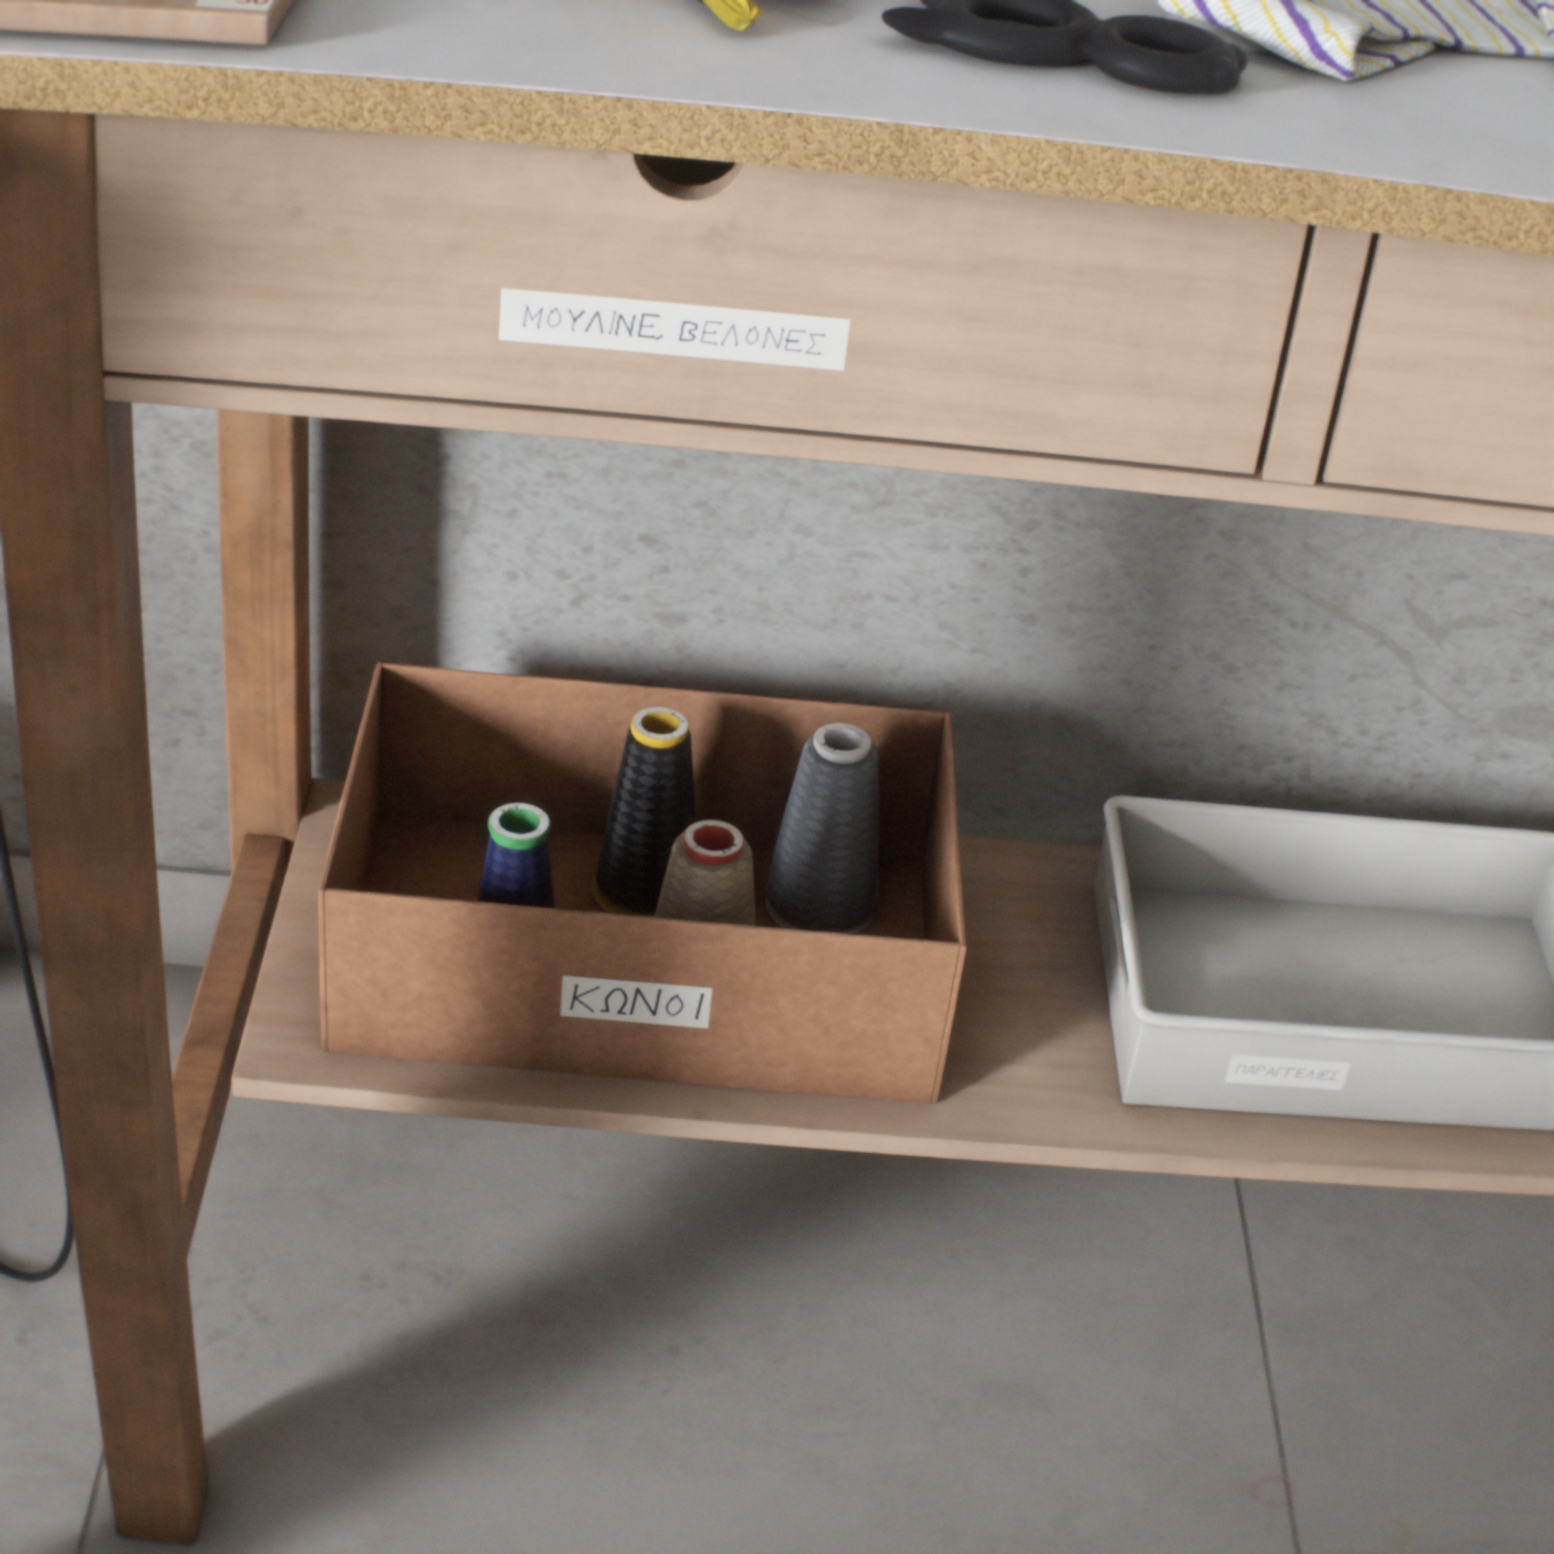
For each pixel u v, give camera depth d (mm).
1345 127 761
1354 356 787
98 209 764
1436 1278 1377
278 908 1282
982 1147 1193
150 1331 1061
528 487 1311
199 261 774
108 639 855
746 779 1333
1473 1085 1212
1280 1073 1208
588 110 721
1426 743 1395
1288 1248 1388
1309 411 799
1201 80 760
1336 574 1332
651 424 806
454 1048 1196
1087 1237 1383
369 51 732
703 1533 1193
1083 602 1346
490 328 787
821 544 1328
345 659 1375
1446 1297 1365
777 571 1338
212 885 1459
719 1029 1185
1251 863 1349
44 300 780
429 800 1344
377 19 756
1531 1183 1206
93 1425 1205
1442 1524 1232
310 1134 1390
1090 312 780
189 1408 1115
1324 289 774
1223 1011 1281
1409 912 1364
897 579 1339
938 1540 1202
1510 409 796
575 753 1325
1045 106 745
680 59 748
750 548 1330
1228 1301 1351
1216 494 817
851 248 770
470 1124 1410
